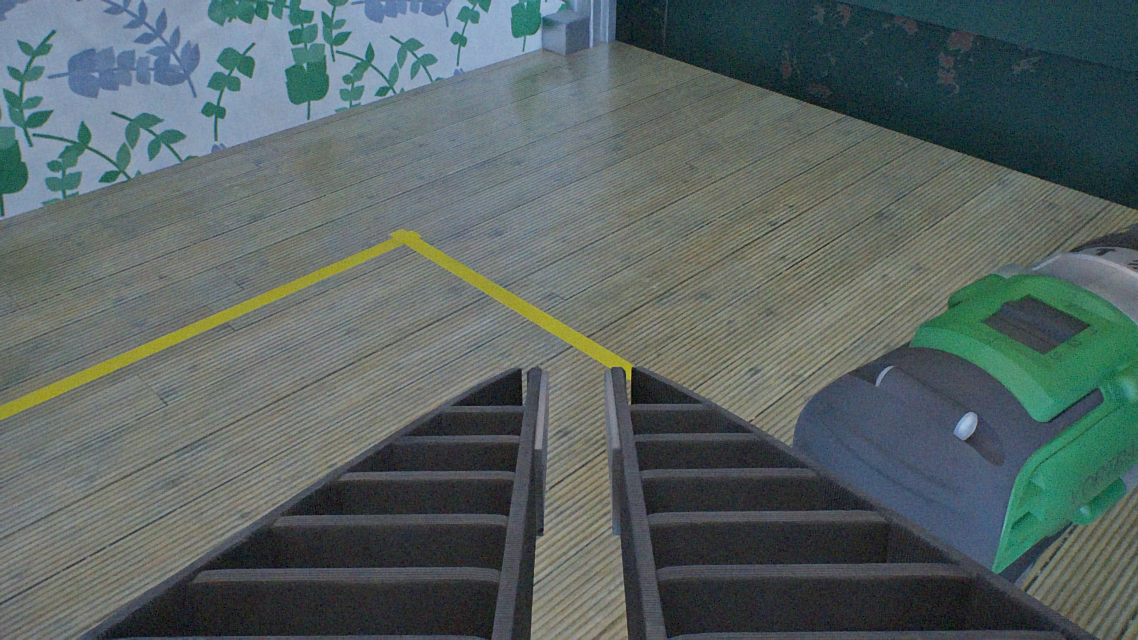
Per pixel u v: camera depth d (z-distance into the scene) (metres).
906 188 0.792
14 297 0.650
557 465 0.518
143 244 0.710
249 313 0.636
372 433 0.538
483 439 0.122
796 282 0.671
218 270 0.680
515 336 0.616
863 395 0.221
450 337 0.615
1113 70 0.891
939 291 0.663
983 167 0.825
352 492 0.111
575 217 0.748
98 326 0.623
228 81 0.826
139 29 0.756
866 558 0.100
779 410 0.557
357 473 0.112
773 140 0.869
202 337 0.613
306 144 0.857
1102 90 0.904
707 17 1.194
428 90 0.965
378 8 0.902
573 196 0.777
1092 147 0.931
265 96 0.856
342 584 0.089
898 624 0.090
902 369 0.220
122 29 0.747
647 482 0.110
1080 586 0.452
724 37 1.188
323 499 0.108
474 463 0.122
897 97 1.055
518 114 0.916
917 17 1.000
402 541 0.100
